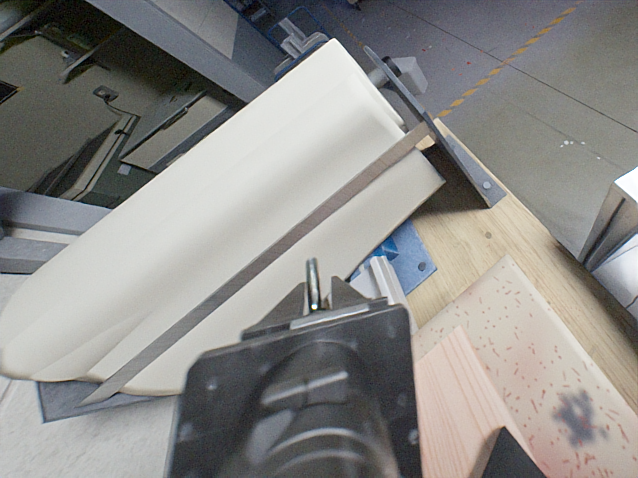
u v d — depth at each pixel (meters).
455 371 0.241
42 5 1.498
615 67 1.431
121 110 1.984
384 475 0.068
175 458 0.095
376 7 3.429
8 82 1.729
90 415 0.331
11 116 1.823
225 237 0.229
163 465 0.351
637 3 1.620
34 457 0.285
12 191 0.399
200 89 1.741
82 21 1.742
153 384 0.265
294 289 0.195
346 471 0.063
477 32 2.159
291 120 0.230
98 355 0.235
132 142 1.706
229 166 0.228
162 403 0.387
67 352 0.221
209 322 0.263
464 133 1.614
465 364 0.241
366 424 0.081
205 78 1.852
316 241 0.277
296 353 0.113
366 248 0.353
